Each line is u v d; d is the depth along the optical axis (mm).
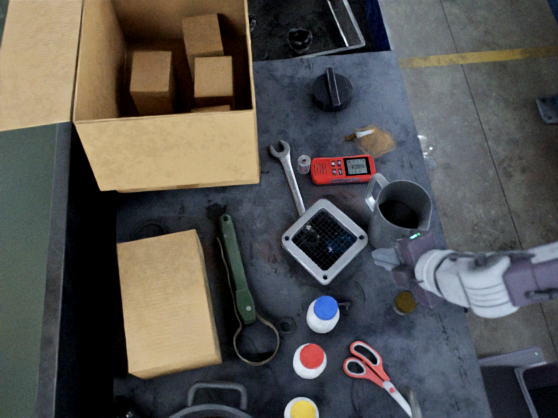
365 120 1252
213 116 860
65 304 919
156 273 964
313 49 1493
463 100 2506
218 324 1045
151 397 987
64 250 888
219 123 871
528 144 2403
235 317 1051
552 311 2077
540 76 2568
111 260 1241
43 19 955
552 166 2355
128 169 930
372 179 1043
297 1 1571
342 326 1045
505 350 2012
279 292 1073
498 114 2473
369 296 1071
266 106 1268
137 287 952
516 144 2403
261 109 1264
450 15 2734
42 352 815
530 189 2306
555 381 1527
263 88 1291
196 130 878
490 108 2487
